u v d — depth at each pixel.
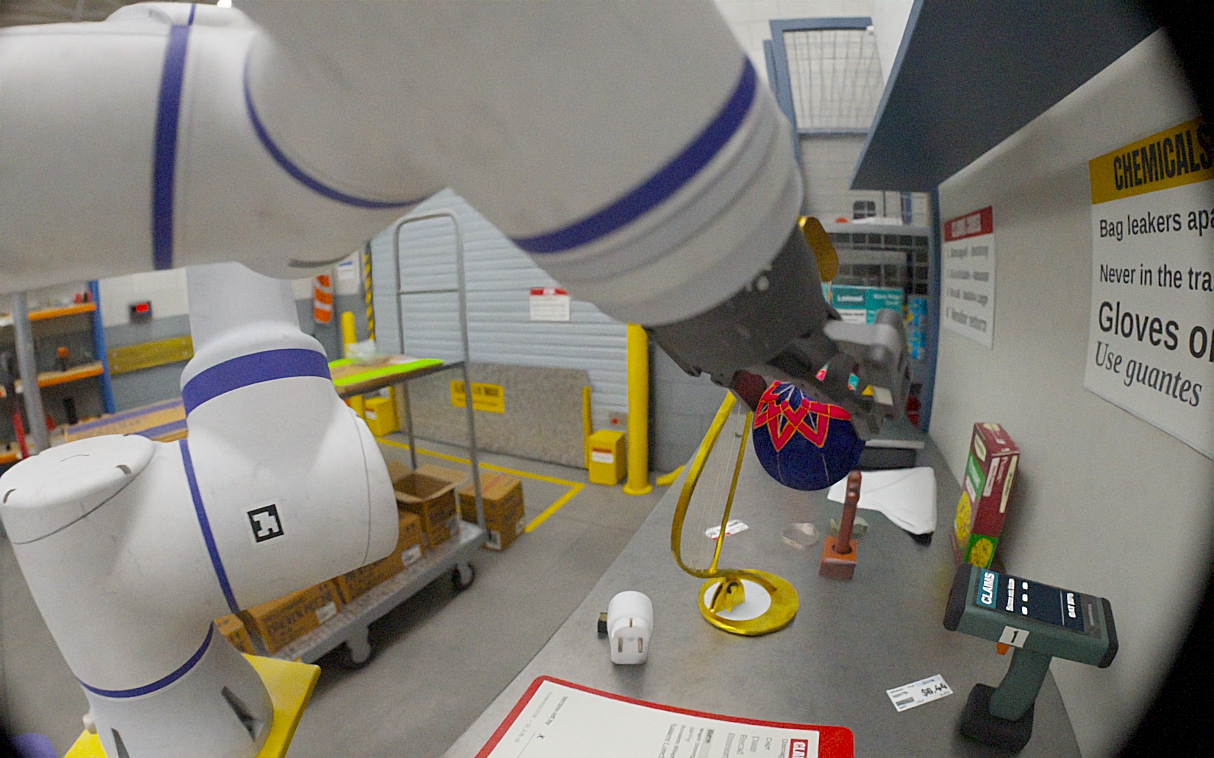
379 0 0.073
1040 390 0.425
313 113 0.104
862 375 0.177
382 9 0.074
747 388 0.288
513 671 1.429
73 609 0.180
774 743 0.305
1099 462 0.272
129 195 0.102
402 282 3.875
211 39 0.112
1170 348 0.173
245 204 0.138
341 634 1.277
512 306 3.384
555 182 0.109
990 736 0.221
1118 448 0.243
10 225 0.073
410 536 1.679
